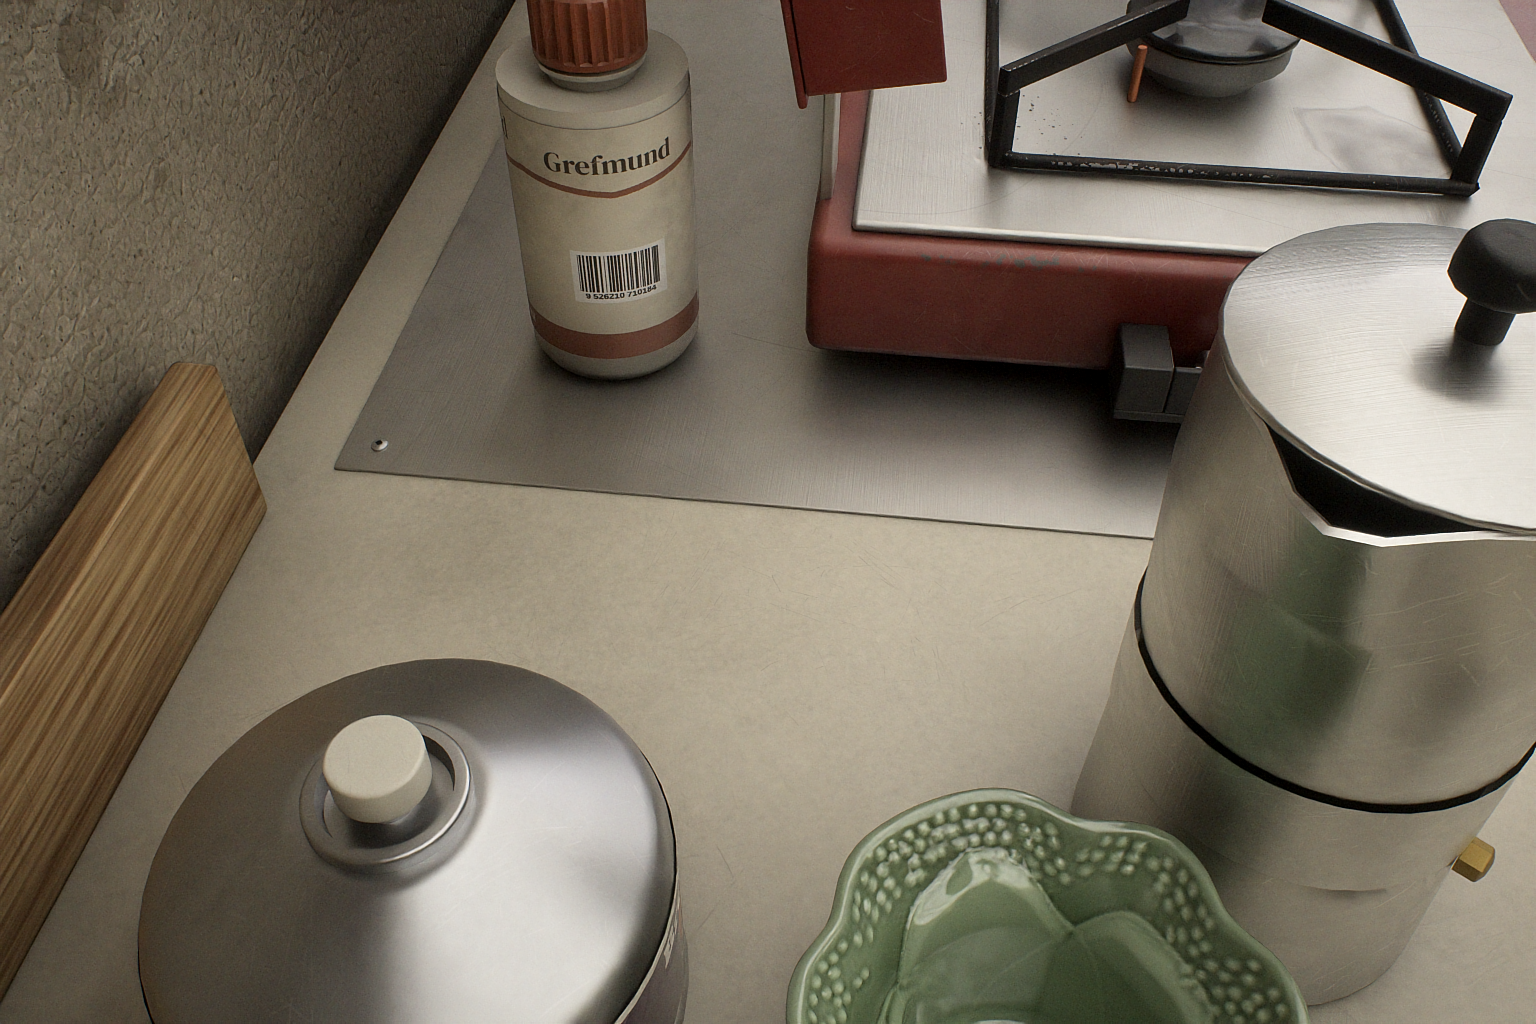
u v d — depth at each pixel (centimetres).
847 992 26.4
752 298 51.7
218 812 27.9
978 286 44.5
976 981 30.2
